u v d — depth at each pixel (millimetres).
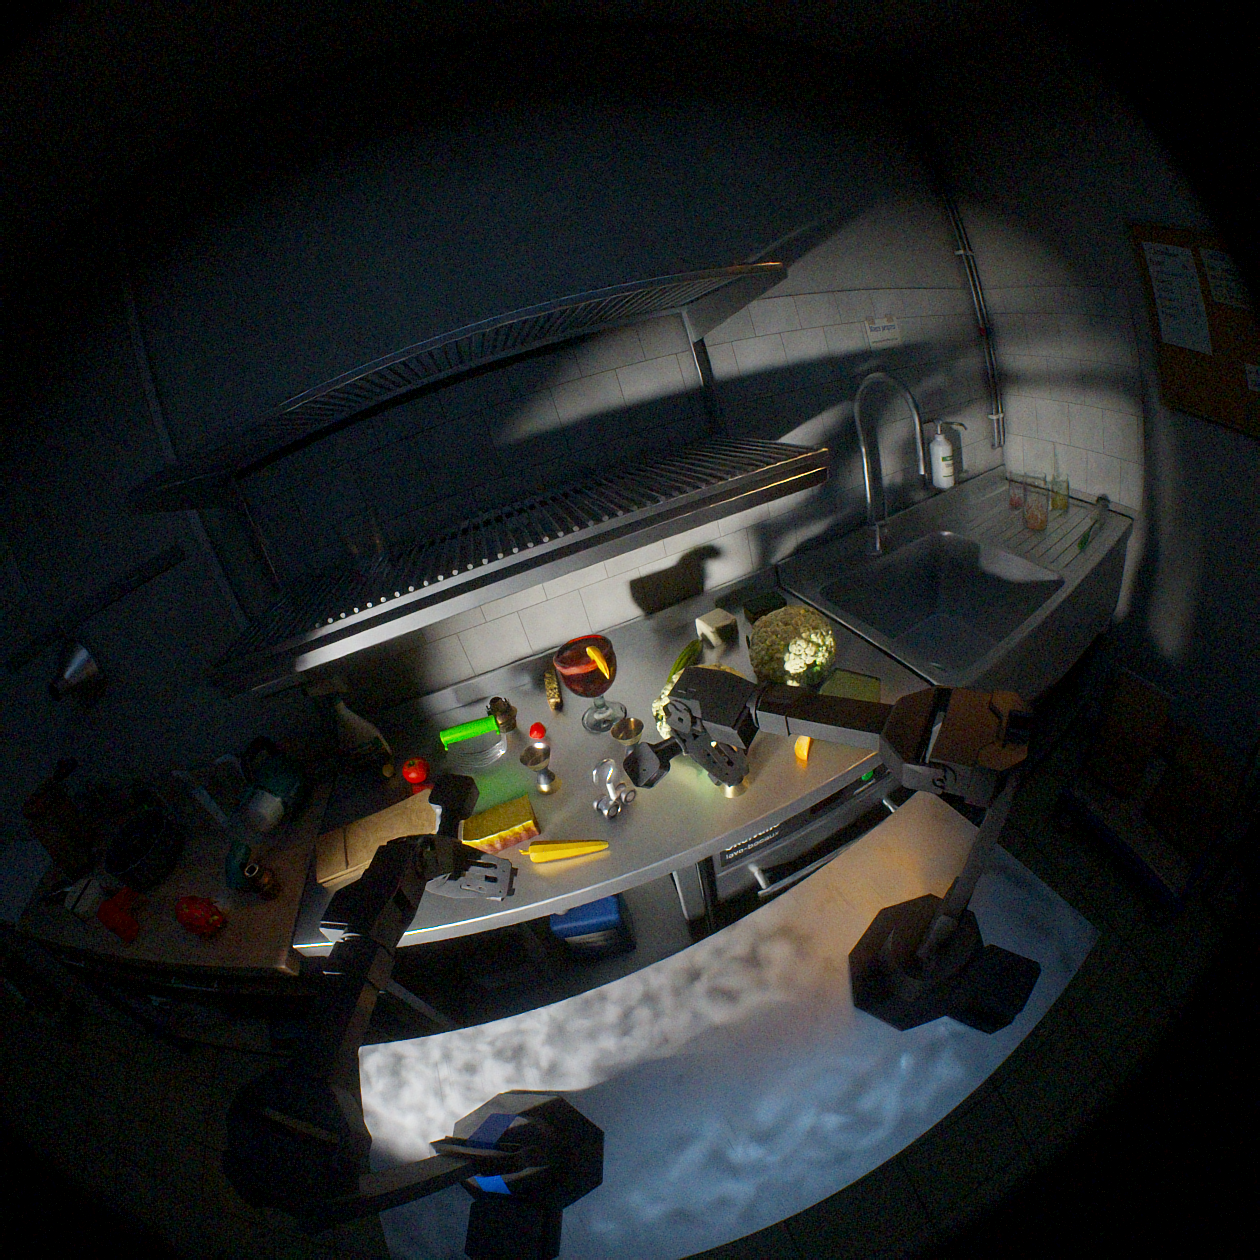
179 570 949
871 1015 343
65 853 763
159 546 920
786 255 912
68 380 716
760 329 967
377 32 483
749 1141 251
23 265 478
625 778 777
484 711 1104
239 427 538
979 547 982
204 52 293
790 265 922
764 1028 400
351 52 525
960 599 1105
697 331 916
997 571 930
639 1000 505
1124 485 672
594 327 901
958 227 893
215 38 271
